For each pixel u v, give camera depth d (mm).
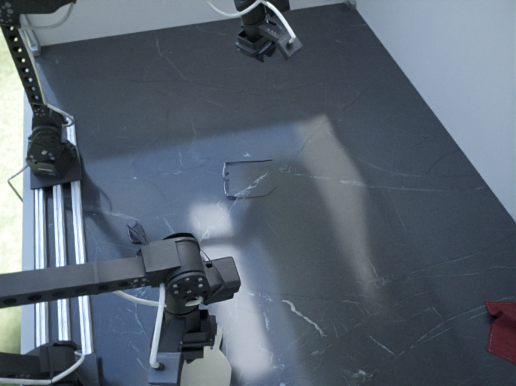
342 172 1316
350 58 1636
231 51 1638
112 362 978
